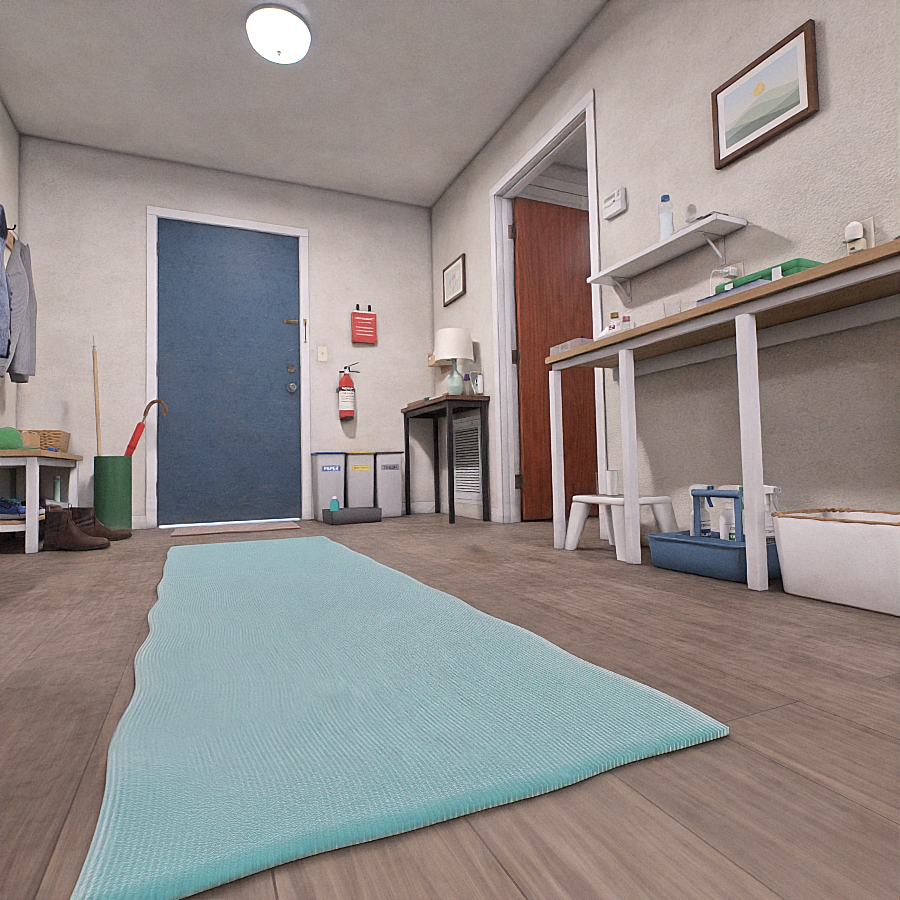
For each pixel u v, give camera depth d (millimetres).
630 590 1524
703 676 899
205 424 3776
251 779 610
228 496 3811
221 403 3823
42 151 3478
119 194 3637
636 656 1000
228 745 690
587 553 2180
